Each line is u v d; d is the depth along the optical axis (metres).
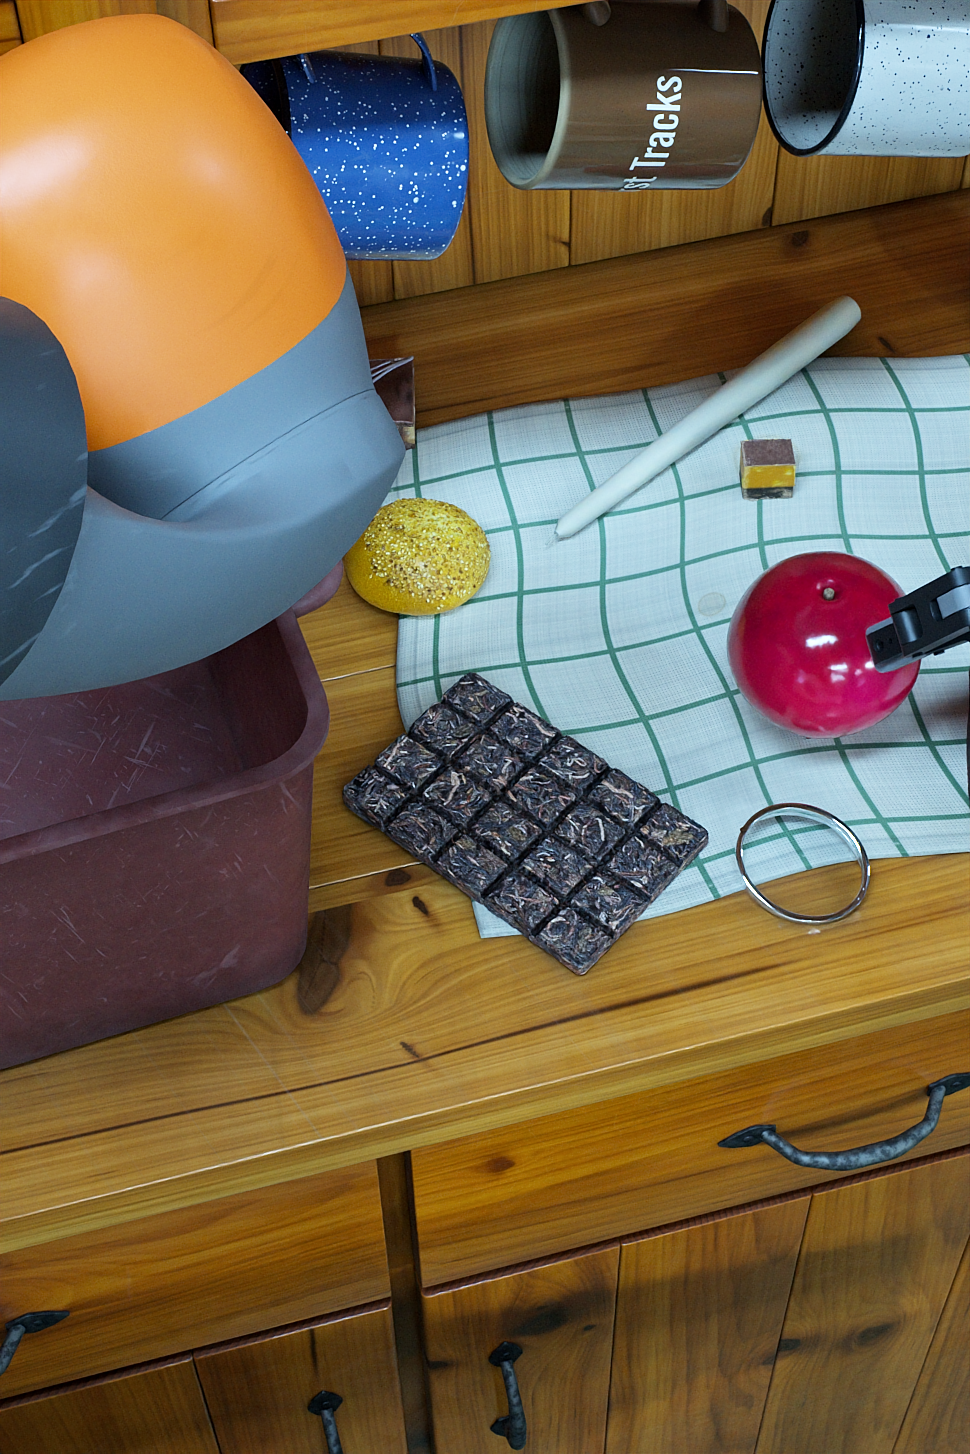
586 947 1.080
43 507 0.521
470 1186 1.142
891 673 1.084
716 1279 1.321
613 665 1.192
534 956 1.088
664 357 1.330
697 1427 1.510
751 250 1.384
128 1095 1.046
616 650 1.198
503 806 1.127
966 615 0.958
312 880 1.115
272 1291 1.174
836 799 1.139
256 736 1.085
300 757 0.924
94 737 1.164
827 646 1.074
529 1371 1.354
